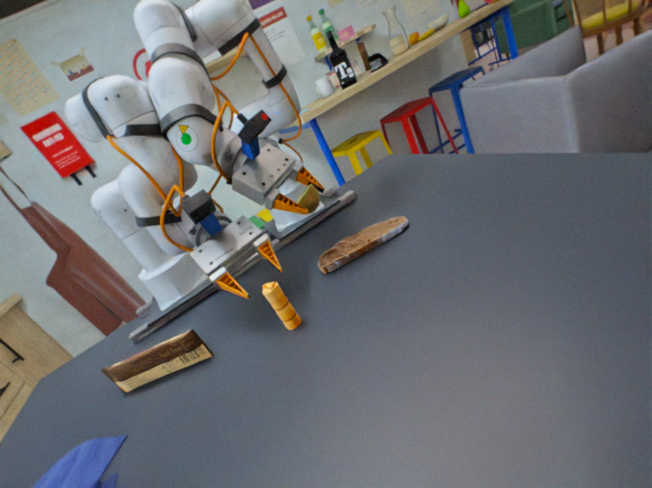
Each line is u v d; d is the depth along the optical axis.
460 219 0.548
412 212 0.647
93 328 2.042
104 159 1.866
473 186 0.620
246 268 0.793
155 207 0.557
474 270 0.433
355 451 0.307
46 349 1.856
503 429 0.266
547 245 0.409
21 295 1.868
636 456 0.217
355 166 1.873
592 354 0.281
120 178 0.545
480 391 0.300
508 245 0.442
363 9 2.201
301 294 0.586
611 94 1.206
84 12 1.693
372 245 0.599
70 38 1.696
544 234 0.428
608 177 0.462
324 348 0.442
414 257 0.519
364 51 2.138
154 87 0.525
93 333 2.048
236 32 0.630
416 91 2.484
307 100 2.205
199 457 0.388
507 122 1.538
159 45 0.557
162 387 0.546
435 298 0.423
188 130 0.525
